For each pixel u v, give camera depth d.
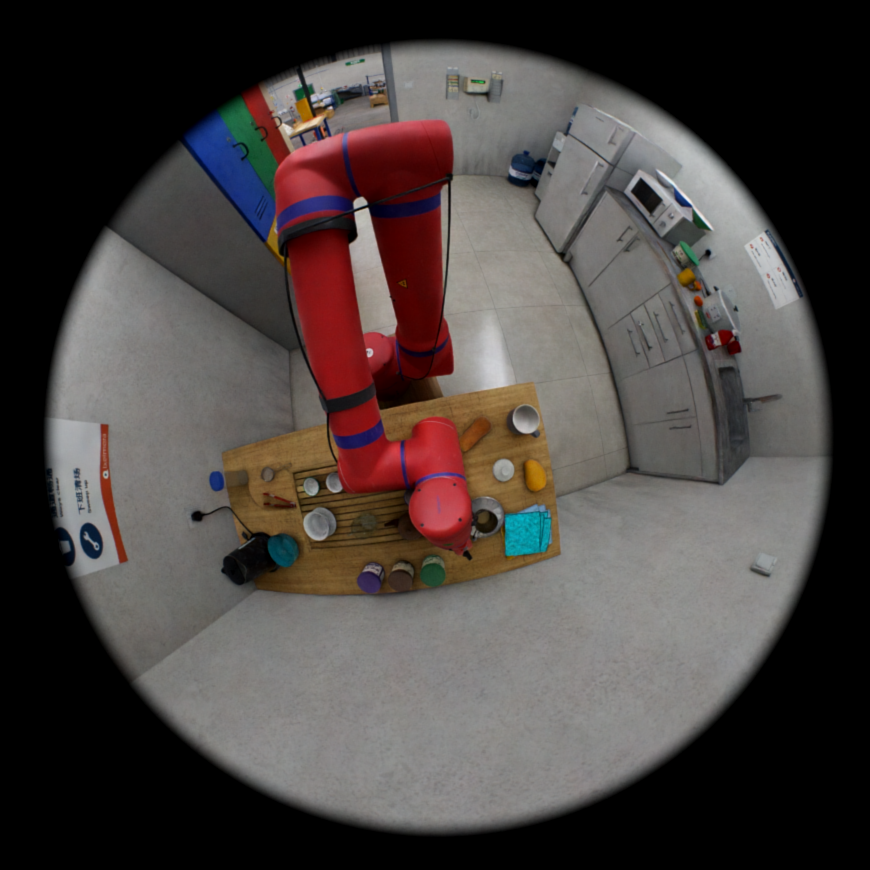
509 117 0.740
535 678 0.294
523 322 1.540
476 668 0.368
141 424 0.365
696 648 0.132
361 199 1.609
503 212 1.596
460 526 0.332
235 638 0.402
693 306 0.625
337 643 0.486
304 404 1.515
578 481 1.494
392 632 0.542
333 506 0.721
